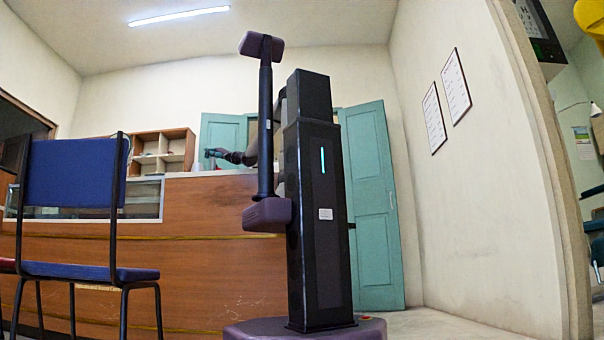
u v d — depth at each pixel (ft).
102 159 2.964
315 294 2.970
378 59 12.433
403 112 11.368
